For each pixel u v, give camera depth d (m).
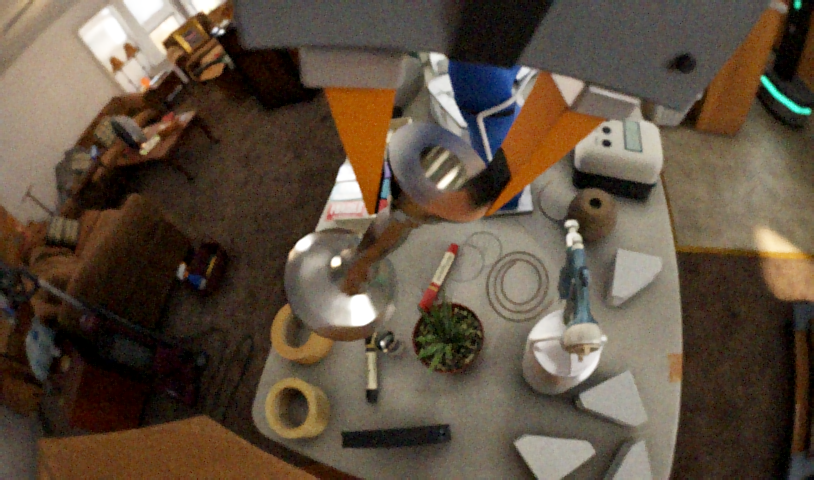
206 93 3.737
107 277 1.293
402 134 0.133
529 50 0.060
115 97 3.322
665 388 0.365
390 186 0.141
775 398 0.581
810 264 0.719
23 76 1.943
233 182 2.294
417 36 0.057
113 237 1.375
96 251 1.291
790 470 0.304
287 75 2.337
